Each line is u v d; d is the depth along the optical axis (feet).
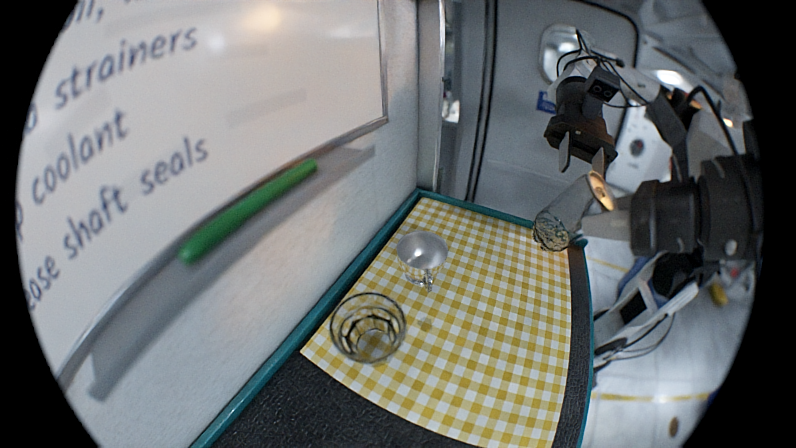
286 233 0.748
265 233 0.426
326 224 0.948
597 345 1.423
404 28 0.976
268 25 0.392
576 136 0.750
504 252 1.275
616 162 7.223
